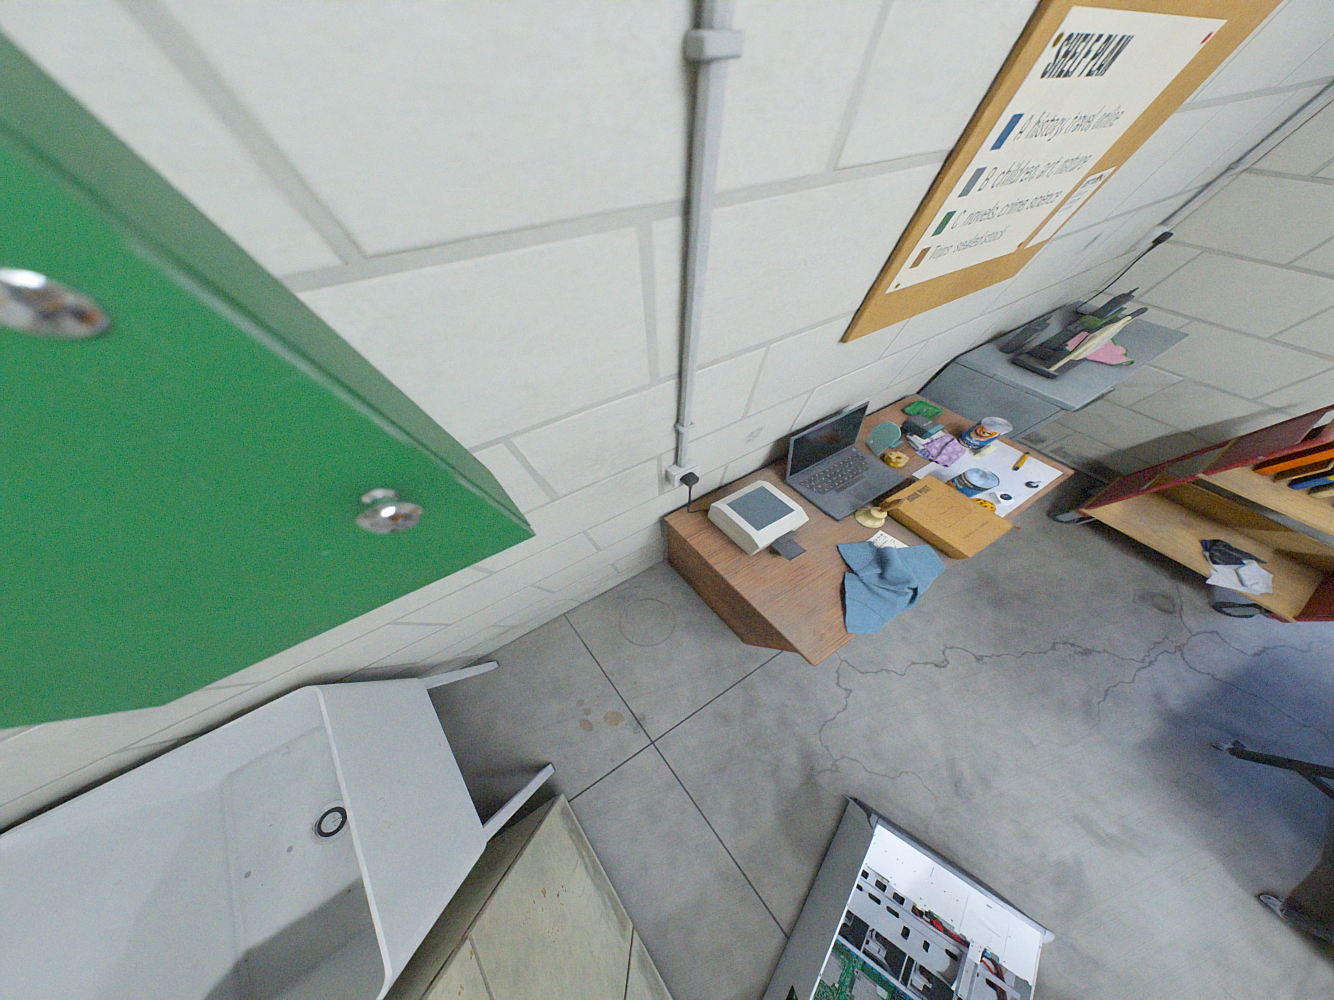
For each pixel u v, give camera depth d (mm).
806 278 463
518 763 1222
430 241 232
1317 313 1187
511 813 896
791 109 278
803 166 325
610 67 208
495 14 172
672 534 1105
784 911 1019
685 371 474
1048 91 383
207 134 160
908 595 842
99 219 92
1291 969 954
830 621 833
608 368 416
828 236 419
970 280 708
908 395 1381
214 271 130
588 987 701
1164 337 1269
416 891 564
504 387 362
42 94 113
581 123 222
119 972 554
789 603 859
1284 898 1002
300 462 177
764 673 1386
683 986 941
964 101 355
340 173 189
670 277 353
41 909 540
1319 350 1225
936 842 1102
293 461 175
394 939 495
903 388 1245
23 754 462
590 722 1292
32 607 170
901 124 340
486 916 631
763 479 1088
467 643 1128
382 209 208
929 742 1253
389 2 156
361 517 200
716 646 1446
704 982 945
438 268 248
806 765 1216
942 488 997
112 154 127
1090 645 1443
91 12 128
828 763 1219
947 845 1098
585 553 970
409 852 597
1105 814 1139
